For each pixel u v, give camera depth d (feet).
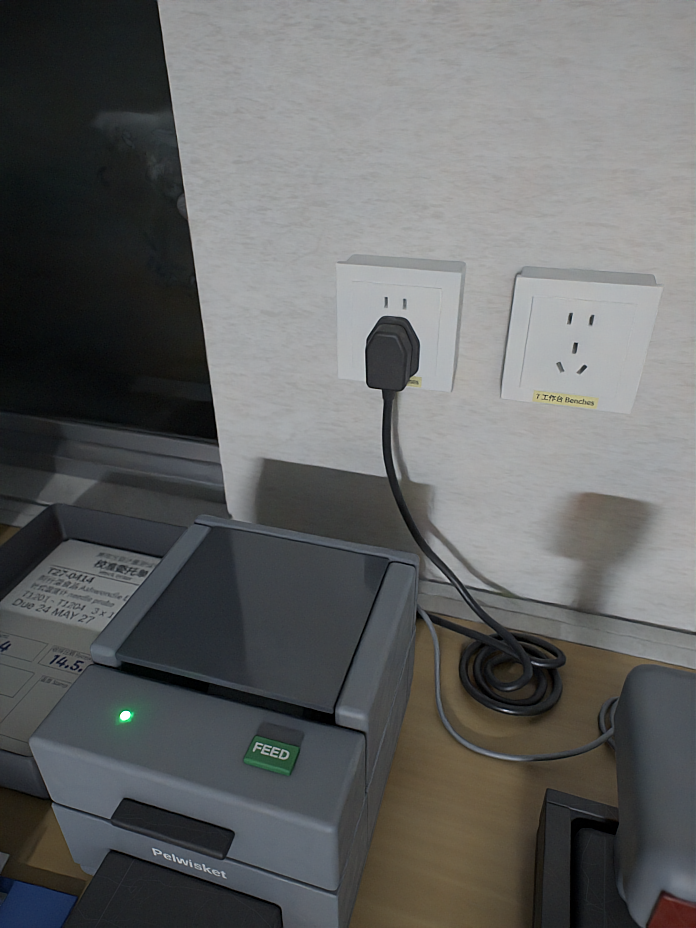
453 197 1.429
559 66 1.259
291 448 1.908
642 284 1.311
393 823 1.376
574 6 1.208
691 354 1.455
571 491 1.715
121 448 2.499
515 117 1.320
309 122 1.436
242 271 1.663
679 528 1.681
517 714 1.561
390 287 1.450
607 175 1.326
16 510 2.307
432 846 1.338
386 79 1.352
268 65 1.403
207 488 2.314
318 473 1.927
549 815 1.241
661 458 1.598
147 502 2.342
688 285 1.386
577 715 1.593
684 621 1.822
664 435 1.566
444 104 1.344
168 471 2.362
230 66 1.426
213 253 1.661
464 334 1.579
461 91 1.324
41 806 1.416
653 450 1.593
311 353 1.727
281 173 1.510
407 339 1.457
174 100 1.497
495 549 1.883
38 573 1.995
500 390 1.627
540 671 1.670
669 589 1.783
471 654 1.729
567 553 1.818
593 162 1.321
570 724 1.572
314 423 1.839
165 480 2.353
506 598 1.926
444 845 1.340
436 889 1.272
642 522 1.702
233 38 1.397
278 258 1.617
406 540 1.961
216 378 1.857
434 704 1.619
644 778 0.836
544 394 1.478
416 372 1.516
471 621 1.850
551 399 1.479
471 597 1.758
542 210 1.392
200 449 2.378
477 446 1.726
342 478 1.911
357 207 1.499
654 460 1.606
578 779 1.457
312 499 1.985
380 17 1.301
